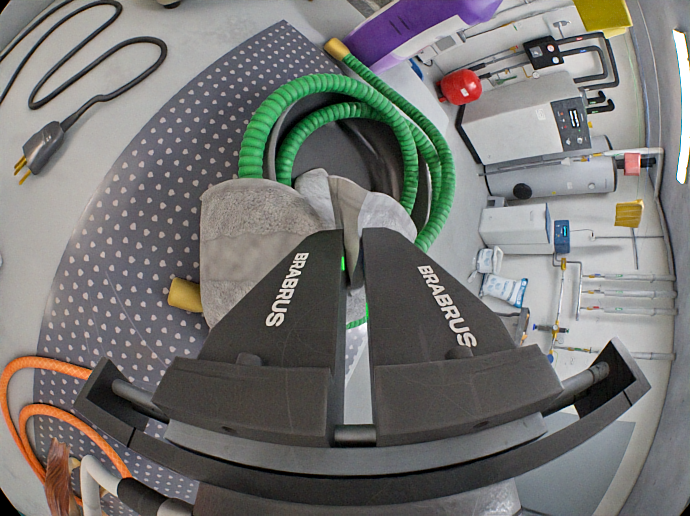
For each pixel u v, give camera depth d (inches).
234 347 2.03
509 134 77.35
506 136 78.96
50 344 3.22
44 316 3.21
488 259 92.96
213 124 7.05
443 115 16.60
